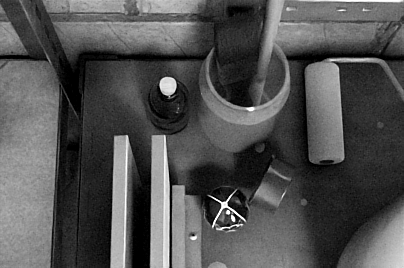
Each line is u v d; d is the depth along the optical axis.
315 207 0.699
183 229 0.629
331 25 0.679
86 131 0.714
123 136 0.484
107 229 0.687
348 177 0.708
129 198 0.502
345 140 0.719
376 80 0.738
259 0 0.547
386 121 0.726
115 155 0.480
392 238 0.483
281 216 0.695
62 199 0.727
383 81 0.738
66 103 0.752
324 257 0.685
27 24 0.655
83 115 0.719
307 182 0.706
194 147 0.712
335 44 0.724
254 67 0.605
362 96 0.732
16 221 0.687
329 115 0.689
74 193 1.079
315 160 0.689
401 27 0.685
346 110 0.728
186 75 0.734
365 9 0.566
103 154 0.708
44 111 0.719
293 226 0.693
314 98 0.698
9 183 0.697
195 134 0.716
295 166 0.710
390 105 0.731
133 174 0.542
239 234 0.689
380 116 0.727
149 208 0.634
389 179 0.709
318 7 0.559
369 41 0.717
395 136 0.721
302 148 0.715
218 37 0.543
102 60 0.737
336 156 0.680
